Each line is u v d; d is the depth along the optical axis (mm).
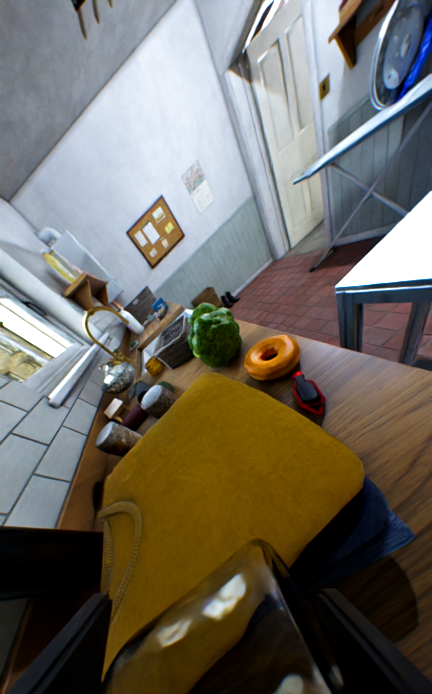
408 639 104
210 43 1690
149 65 1663
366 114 1274
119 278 2432
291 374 278
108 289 2079
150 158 1967
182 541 167
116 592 184
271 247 2865
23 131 1427
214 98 1900
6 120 1295
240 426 209
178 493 207
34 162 1685
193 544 158
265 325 1960
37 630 217
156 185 2092
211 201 2339
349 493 116
